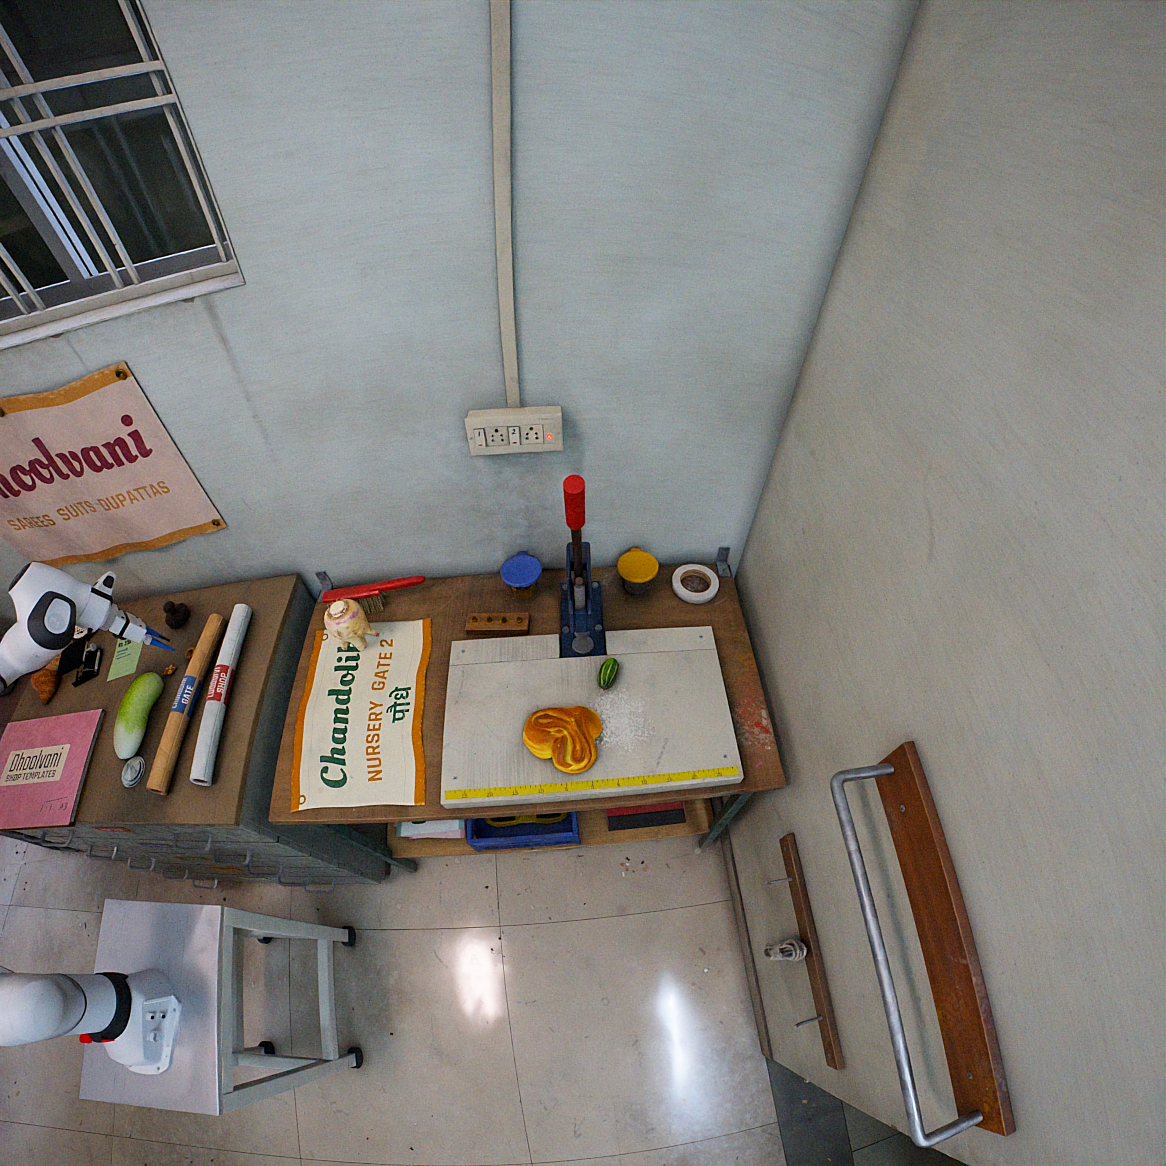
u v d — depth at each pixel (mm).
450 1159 1018
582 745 927
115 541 715
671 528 1197
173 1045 545
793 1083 1327
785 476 995
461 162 435
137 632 662
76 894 1021
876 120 452
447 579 1157
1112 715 349
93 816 597
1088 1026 338
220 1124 850
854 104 432
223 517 806
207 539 833
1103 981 332
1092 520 349
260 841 823
